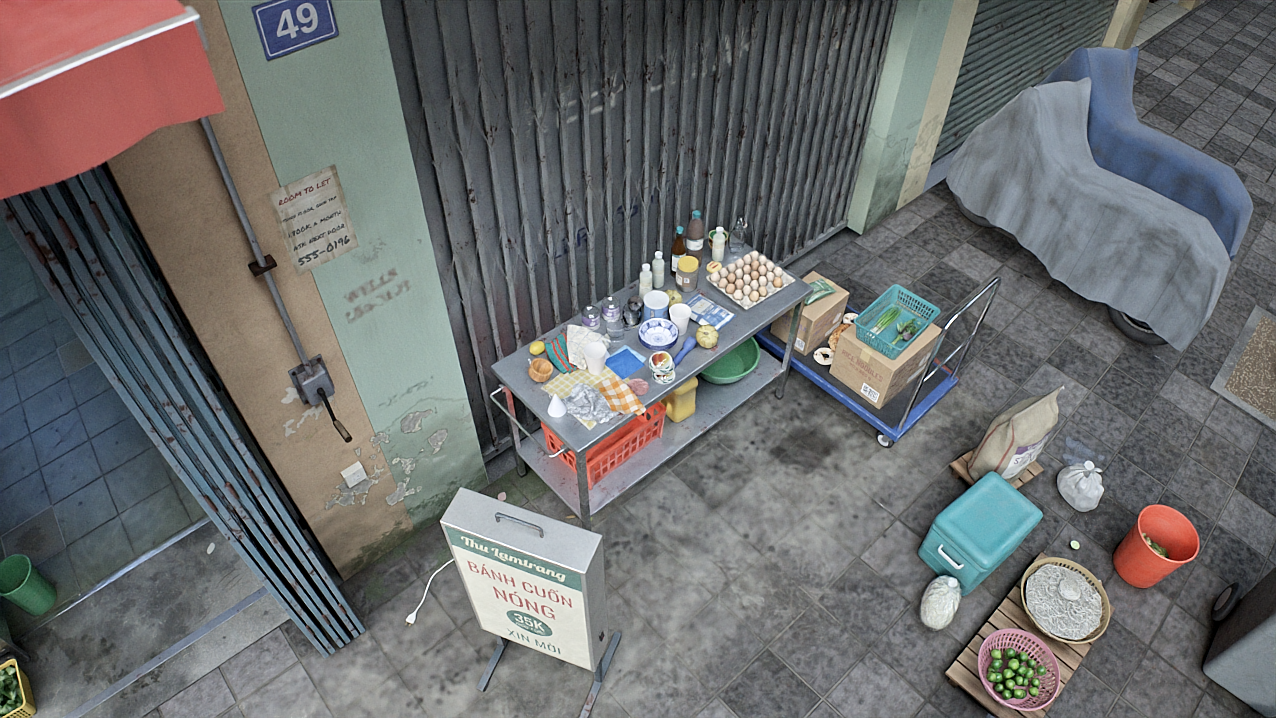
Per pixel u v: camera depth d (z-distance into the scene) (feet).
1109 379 13.050
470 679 9.476
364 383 8.543
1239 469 11.636
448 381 9.538
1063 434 12.201
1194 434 12.168
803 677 9.520
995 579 10.417
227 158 5.952
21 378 12.935
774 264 11.246
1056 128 13.298
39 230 4.382
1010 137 13.894
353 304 7.792
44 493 11.208
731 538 10.931
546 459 10.987
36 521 10.836
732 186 12.279
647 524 11.079
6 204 4.141
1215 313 14.318
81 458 11.715
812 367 12.462
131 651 9.507
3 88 2.606
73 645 9.496
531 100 8.450
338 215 7.041
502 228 9.204
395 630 9.911
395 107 6.802
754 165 12.220
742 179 12.361
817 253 15.973
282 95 5.978
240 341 7.056
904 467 11.773
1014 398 12.742
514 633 8.615
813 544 10.854
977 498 10.175
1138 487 11.443
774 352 12.856
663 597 10.299
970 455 11.684
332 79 6.208
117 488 11.333
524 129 8.632
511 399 10.289
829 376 12.328
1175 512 10.007
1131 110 15.010
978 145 15.014
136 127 3.032
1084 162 13.512
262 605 10.085
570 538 6.956
